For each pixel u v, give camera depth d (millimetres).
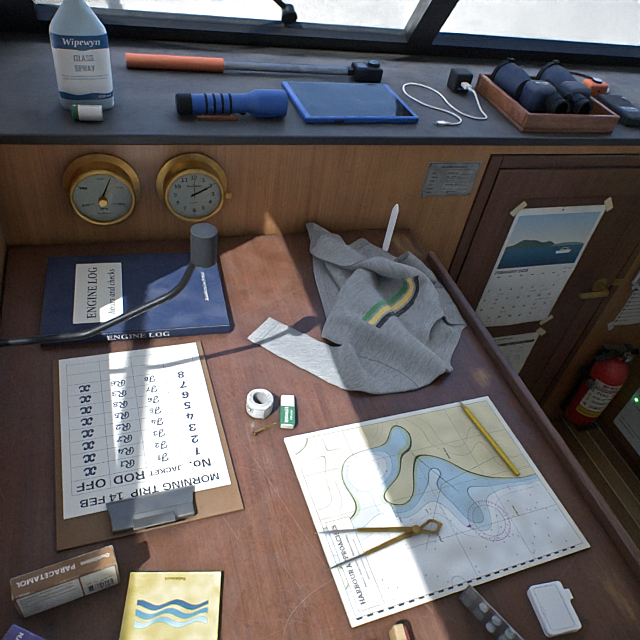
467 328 1112
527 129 1276
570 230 1512
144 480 777
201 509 760
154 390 887
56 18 942
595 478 2063
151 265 1077
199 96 1073
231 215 1183
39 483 756
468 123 1268
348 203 1248
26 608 628
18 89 1065
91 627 644
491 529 801
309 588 711
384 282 1169
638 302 1845
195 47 1350
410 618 703
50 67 1154
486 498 836
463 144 1225
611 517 825
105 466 783
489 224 1409
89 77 1005
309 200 1213
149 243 1153
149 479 779
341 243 1181
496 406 977
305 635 672
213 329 991
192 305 1016
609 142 1340
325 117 1150
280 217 1222
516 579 760
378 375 981
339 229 1290
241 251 1180
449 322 1106
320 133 1122
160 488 772
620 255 1644
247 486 799
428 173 1254
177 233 1175
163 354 942
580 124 1309
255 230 1226
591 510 855
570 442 2166
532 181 1353
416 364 998
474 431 922
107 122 1026
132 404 862
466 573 749
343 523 774
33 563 684
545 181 1365
